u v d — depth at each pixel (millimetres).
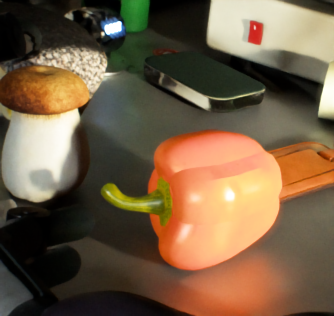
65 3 888
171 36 844
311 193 552
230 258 456
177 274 432
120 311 160
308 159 589
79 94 455
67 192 477
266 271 450
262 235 486
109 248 445
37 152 456
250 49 751
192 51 808
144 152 567
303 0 743
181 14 934
